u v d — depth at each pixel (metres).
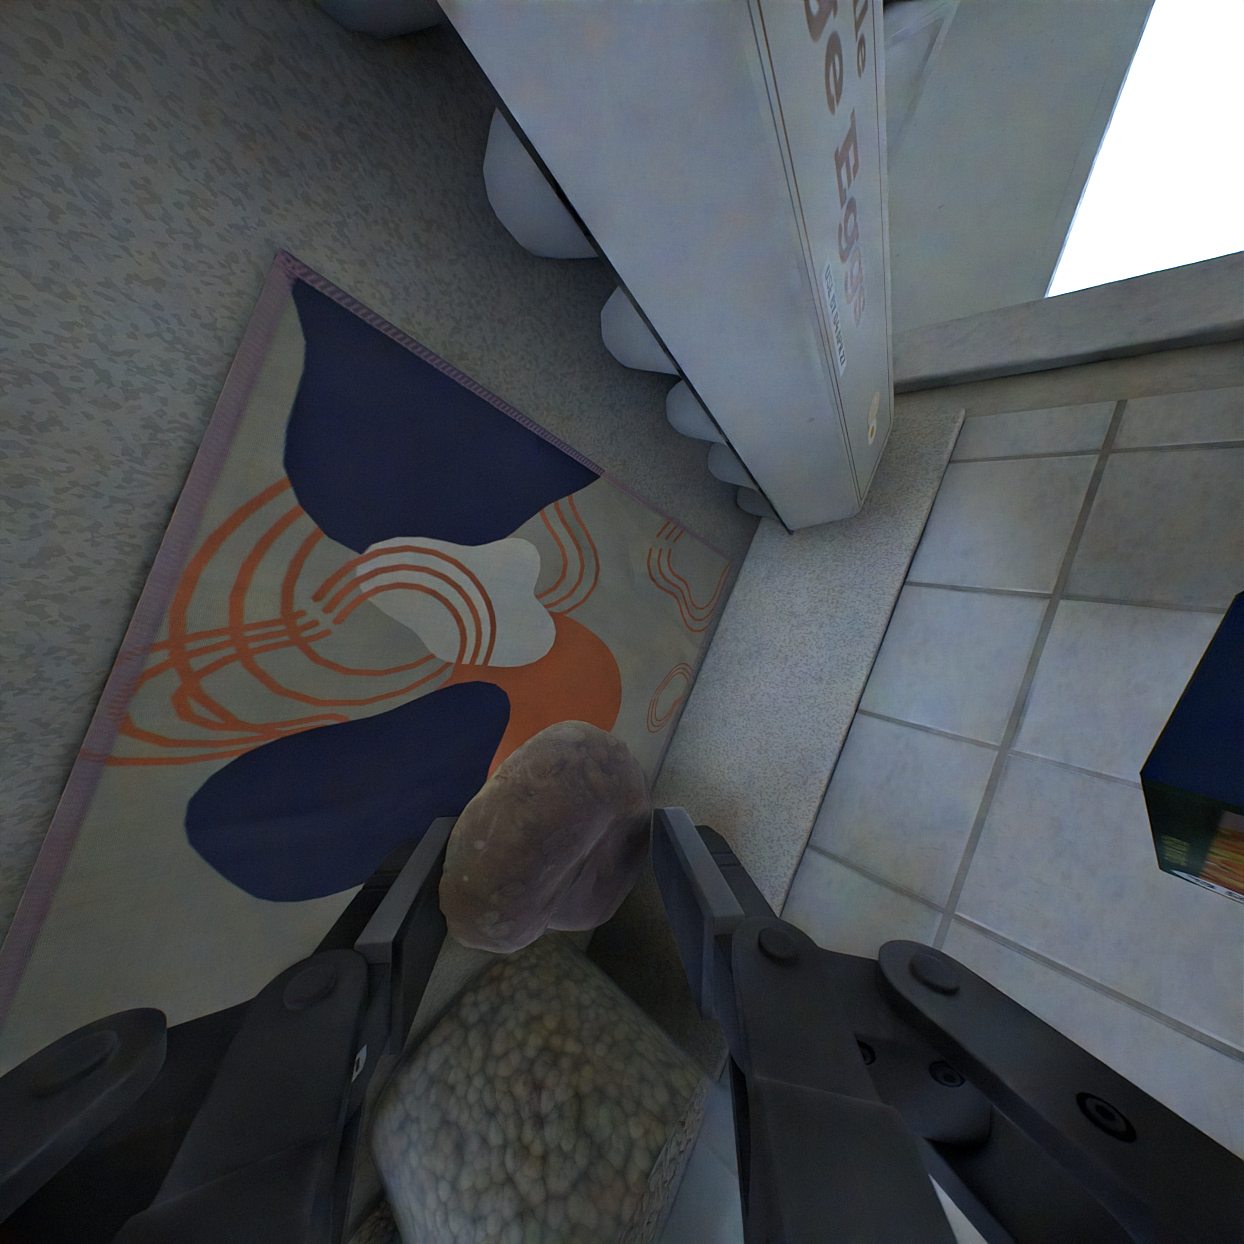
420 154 0.091
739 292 0.103
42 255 0.060
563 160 0.079
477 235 0.104
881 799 0.217
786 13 0.070
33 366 0.062
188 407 0.075
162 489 0.076
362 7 0.070
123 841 0.083
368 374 0.092
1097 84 0.365
